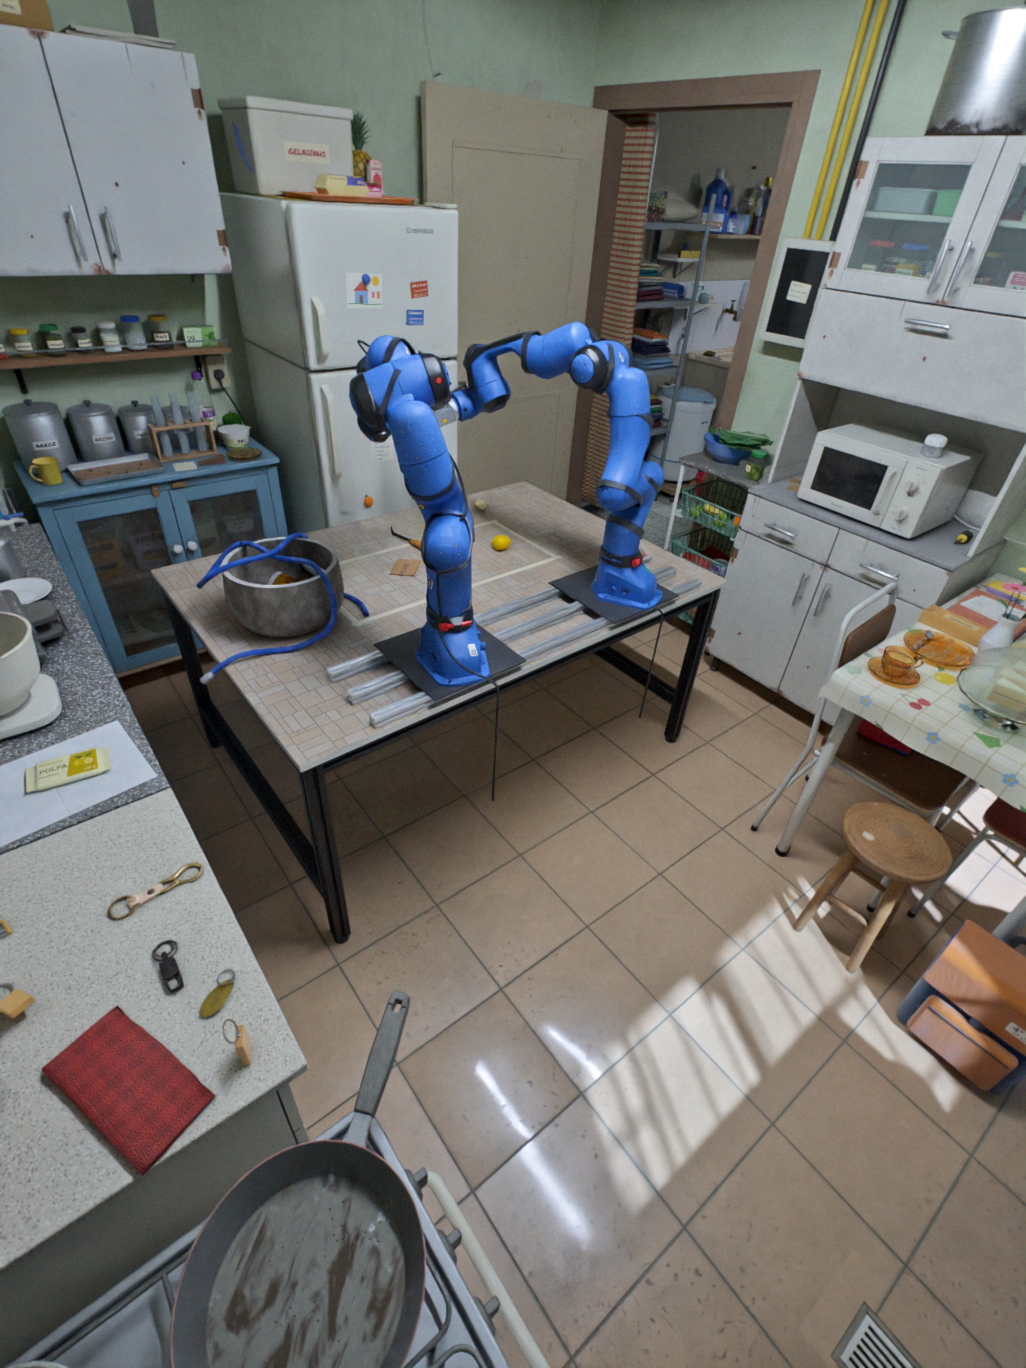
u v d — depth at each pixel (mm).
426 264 2242
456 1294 694
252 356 2556
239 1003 897
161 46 1894
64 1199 718
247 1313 650
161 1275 679
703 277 4531
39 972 916
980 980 1560
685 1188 1474
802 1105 1624
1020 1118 1627
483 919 1987
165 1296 687
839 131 2303
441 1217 1409
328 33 2315
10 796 1163
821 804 2447
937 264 1916
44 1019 867
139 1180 743
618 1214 1430
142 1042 845
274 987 1786
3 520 1847
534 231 3016
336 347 2199
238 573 1861
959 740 1594
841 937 2004
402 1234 701
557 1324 1286
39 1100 792
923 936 2023
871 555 2294
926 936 2024
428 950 1897
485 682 1705
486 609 1998
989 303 1885
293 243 1980
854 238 2098
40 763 1208
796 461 2669
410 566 2185
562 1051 1695
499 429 3460
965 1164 1543
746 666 2888
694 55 2596
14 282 2147
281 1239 697
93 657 1501
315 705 1593
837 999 1847
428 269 2255
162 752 2475
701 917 2033
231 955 951
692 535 3400
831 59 2251
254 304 2368
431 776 2452
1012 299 1842
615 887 2104
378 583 2090
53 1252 719
